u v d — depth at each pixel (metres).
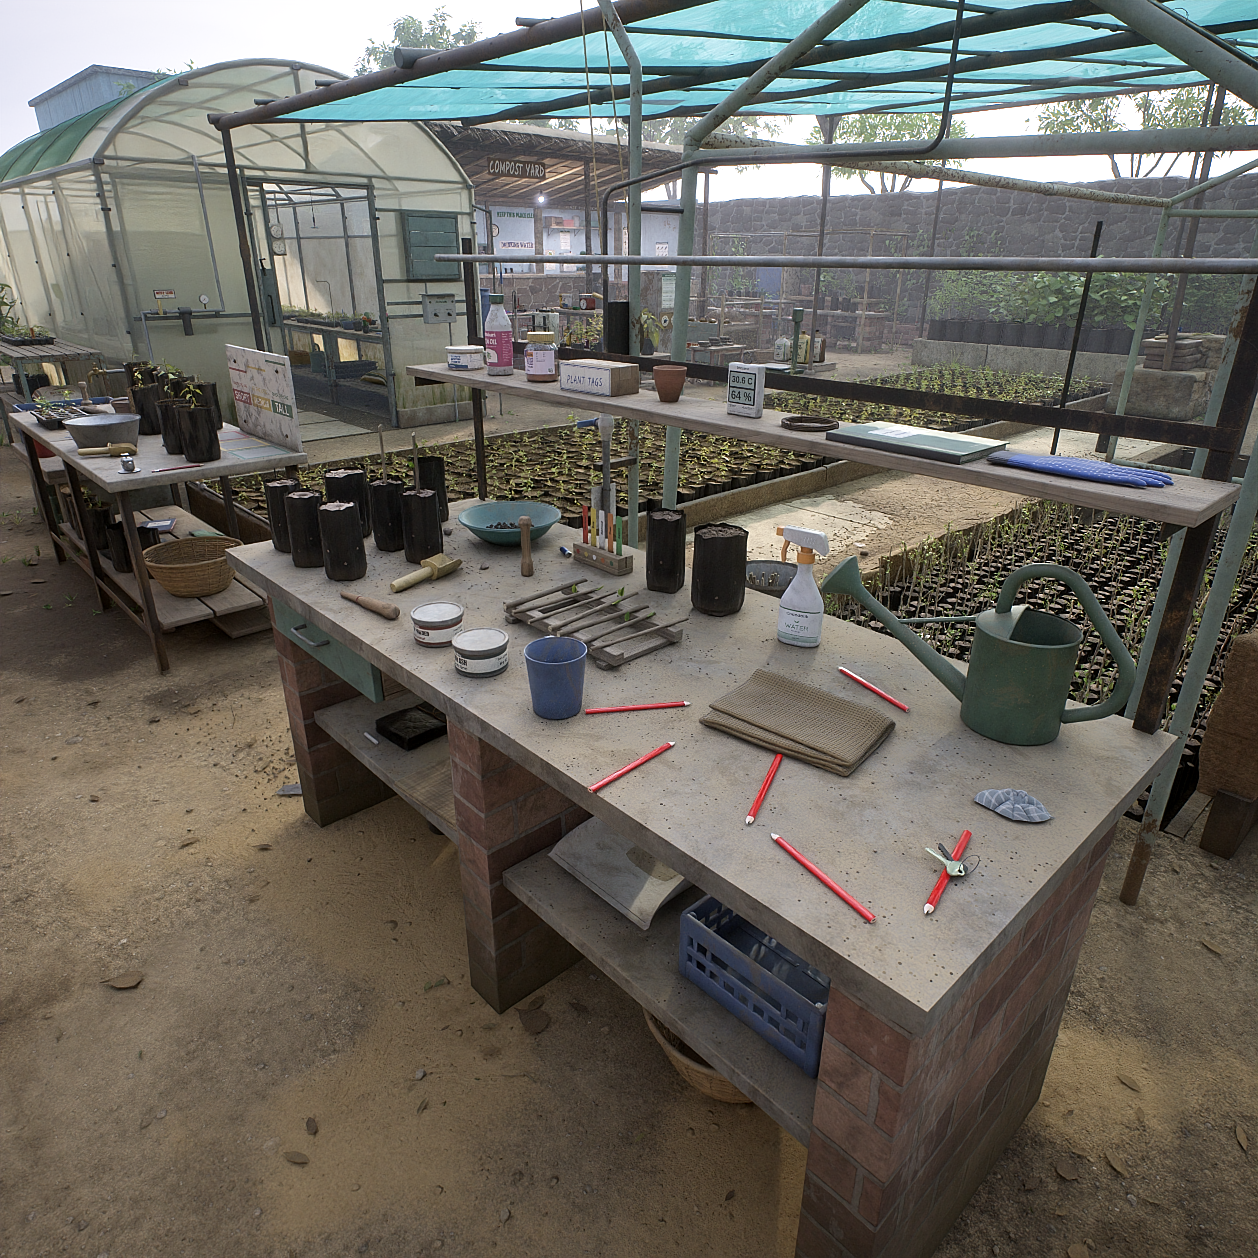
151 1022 1.766
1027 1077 1.475
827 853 1.042
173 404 3.196
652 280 11.243
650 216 20.296
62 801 2.475
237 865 2.221
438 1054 1.699
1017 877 1.006
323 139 6.664
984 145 2.125
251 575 2.001
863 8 3.747
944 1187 1.277
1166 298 10.591
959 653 3.577
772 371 11.683
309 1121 1.559
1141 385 8.572
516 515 2.253
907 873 1.010
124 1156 1.504
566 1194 1.446
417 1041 1.728
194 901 2.094
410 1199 1.437
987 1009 1.139
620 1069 1.670
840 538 4.829
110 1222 1.401
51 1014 1.783
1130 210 13.196
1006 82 7.952
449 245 7.574
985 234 14.866
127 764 2.660
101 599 3.738
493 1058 1.693
